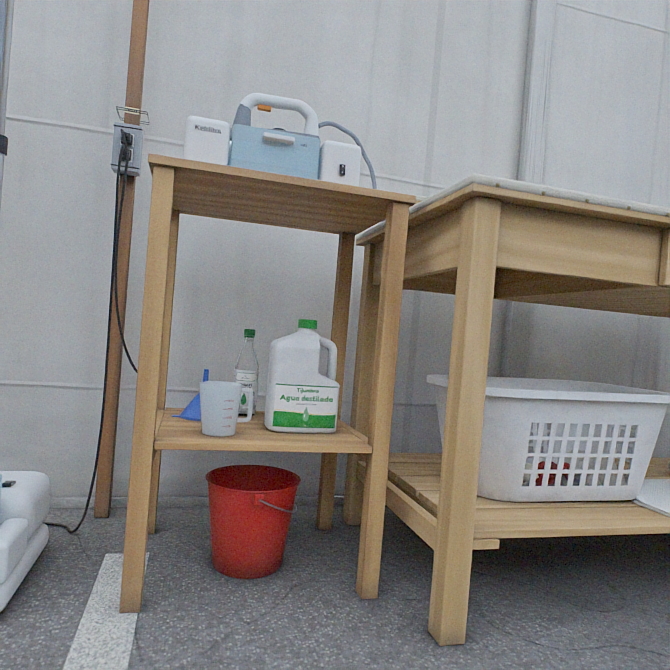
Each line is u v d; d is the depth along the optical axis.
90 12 1.548
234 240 1.681
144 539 1.032
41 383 1.543
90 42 1.550
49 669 0.850
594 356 2.051
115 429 1.510
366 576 1.157
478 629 1.073
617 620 1.154
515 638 1.050
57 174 1.538
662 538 1.708
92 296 1.572
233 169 1.046
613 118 2.039
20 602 1.037
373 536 1.158
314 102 1.734
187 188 1.178
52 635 0.940
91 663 0.872
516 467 1.214
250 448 1.081
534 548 1.534
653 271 1.127
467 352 0.997
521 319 1.917
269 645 0.962
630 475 1.287
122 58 1.574
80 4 1.540
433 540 1.088
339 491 1.795
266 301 1.712
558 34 1.971
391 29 1.792
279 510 1.213
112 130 1.573
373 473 1.154
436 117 1.847
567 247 1.069
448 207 1.100
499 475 1.221
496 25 1.902
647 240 1.121
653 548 1.612
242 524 1.186
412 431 1.860
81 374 1.571
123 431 1.607
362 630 1.035
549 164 1.975
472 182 0.966
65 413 1.563
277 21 1.696
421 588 1.230
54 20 1.524
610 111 2.034
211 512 1.234
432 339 1.871
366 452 1.148
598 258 1.089
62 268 1.549
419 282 1.656
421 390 1.865
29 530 1.115
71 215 1.550
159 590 1.126
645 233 1.119
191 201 1.302
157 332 1.027
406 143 1.818
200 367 1.663
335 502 1.778
